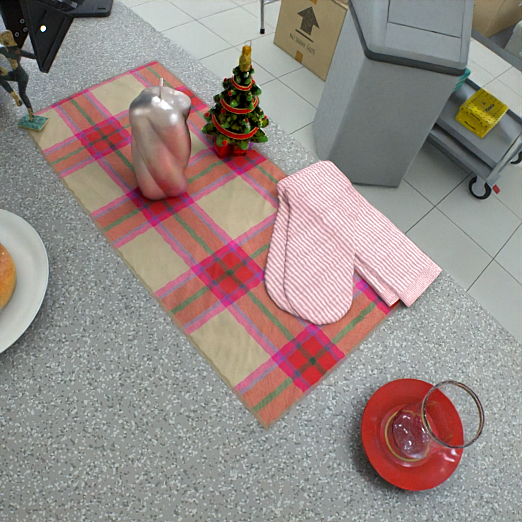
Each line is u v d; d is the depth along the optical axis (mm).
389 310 516
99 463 387
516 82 2601
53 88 643
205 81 692
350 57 1511
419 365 484
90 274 489
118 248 511
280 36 2299
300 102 2115
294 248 533
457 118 1901
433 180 1963
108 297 478
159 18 2373
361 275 534
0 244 462
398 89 1450
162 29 2314
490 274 1725
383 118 1561
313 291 506
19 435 387
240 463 406
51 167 560
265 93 2115
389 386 450
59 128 599
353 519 389
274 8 2592
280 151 630
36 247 477
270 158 620
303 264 523
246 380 450
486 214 1903
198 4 2507
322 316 494
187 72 700
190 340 465
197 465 400
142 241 520
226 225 548
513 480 423
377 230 567
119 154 586
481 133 1854
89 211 532
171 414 422
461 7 1294
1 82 537
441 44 1323
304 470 410
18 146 573
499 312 1633
